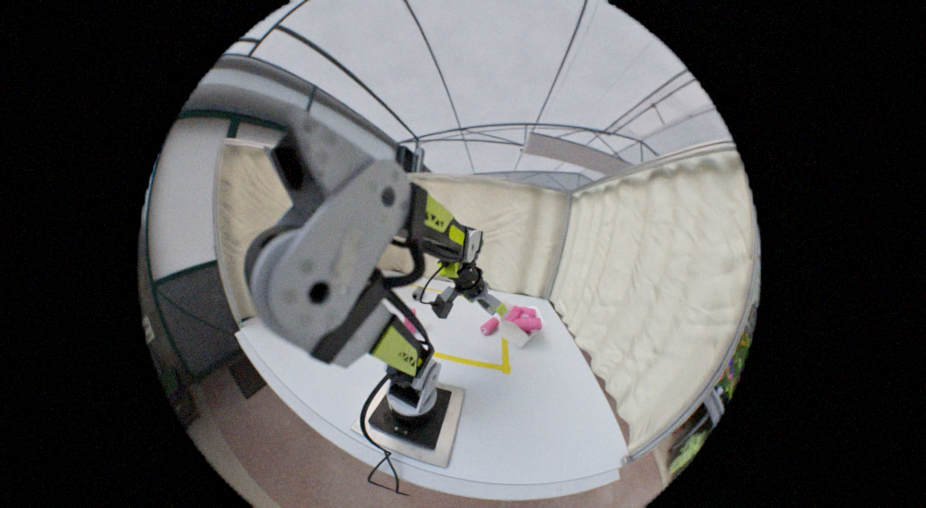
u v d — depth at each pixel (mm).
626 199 355
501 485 135
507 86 1471
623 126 1498
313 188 88
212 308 547
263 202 401
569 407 281
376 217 83
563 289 780
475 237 286
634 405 183
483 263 1037
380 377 360
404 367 146
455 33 671
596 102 1289
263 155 332
